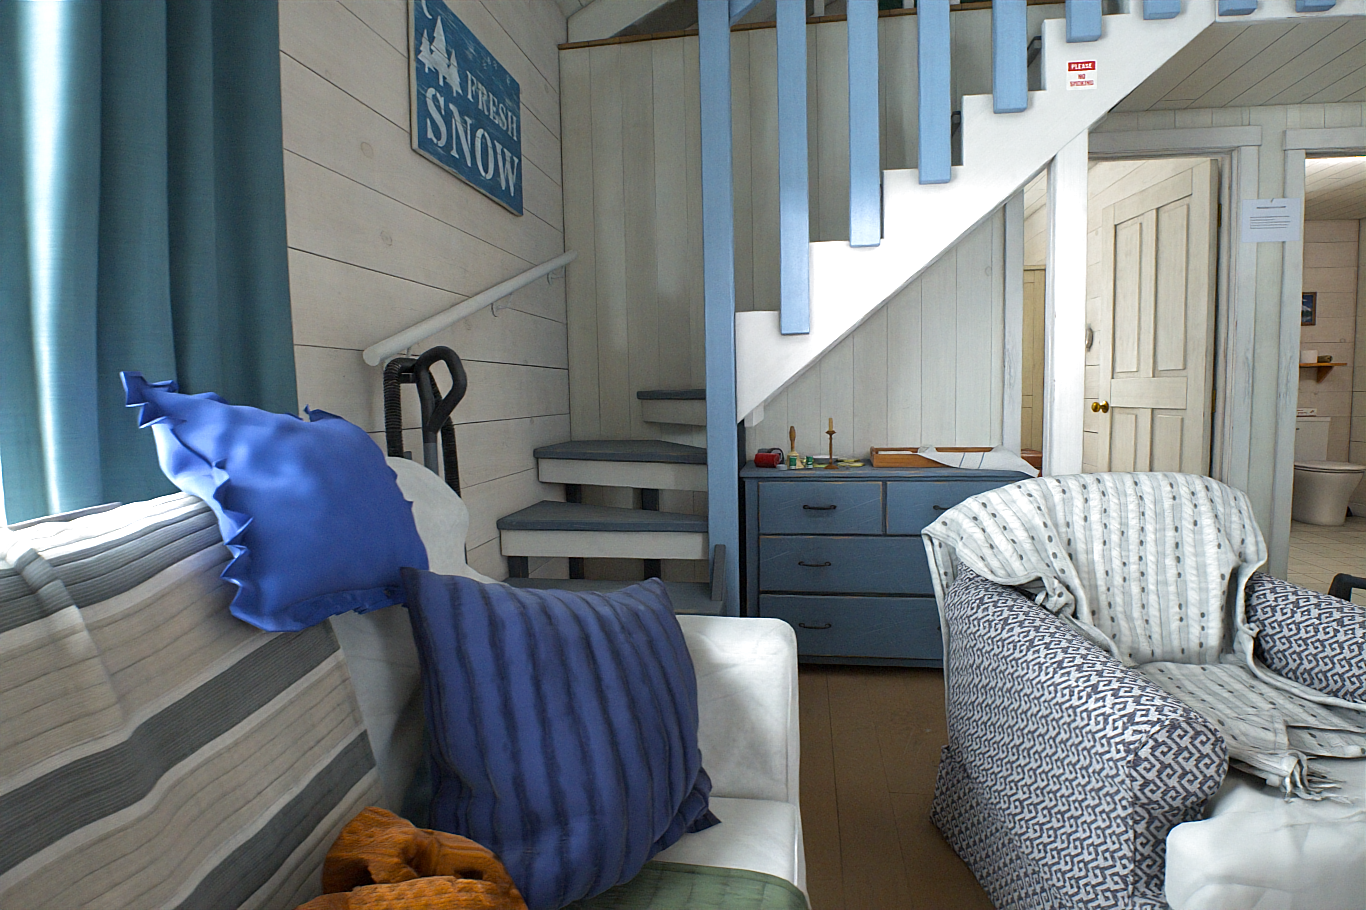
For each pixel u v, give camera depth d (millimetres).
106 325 946
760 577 2606
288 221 1406
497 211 2402
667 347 3050
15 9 832
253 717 747
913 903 1430
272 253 1202
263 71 1167
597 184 3034
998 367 2834
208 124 1041
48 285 833
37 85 832
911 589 2518
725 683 1137
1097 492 1548
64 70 830
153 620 662
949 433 2889
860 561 2539
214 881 670
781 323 2150
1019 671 1285
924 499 2482
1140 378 3235
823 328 2167
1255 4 1852
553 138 2950
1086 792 1098
